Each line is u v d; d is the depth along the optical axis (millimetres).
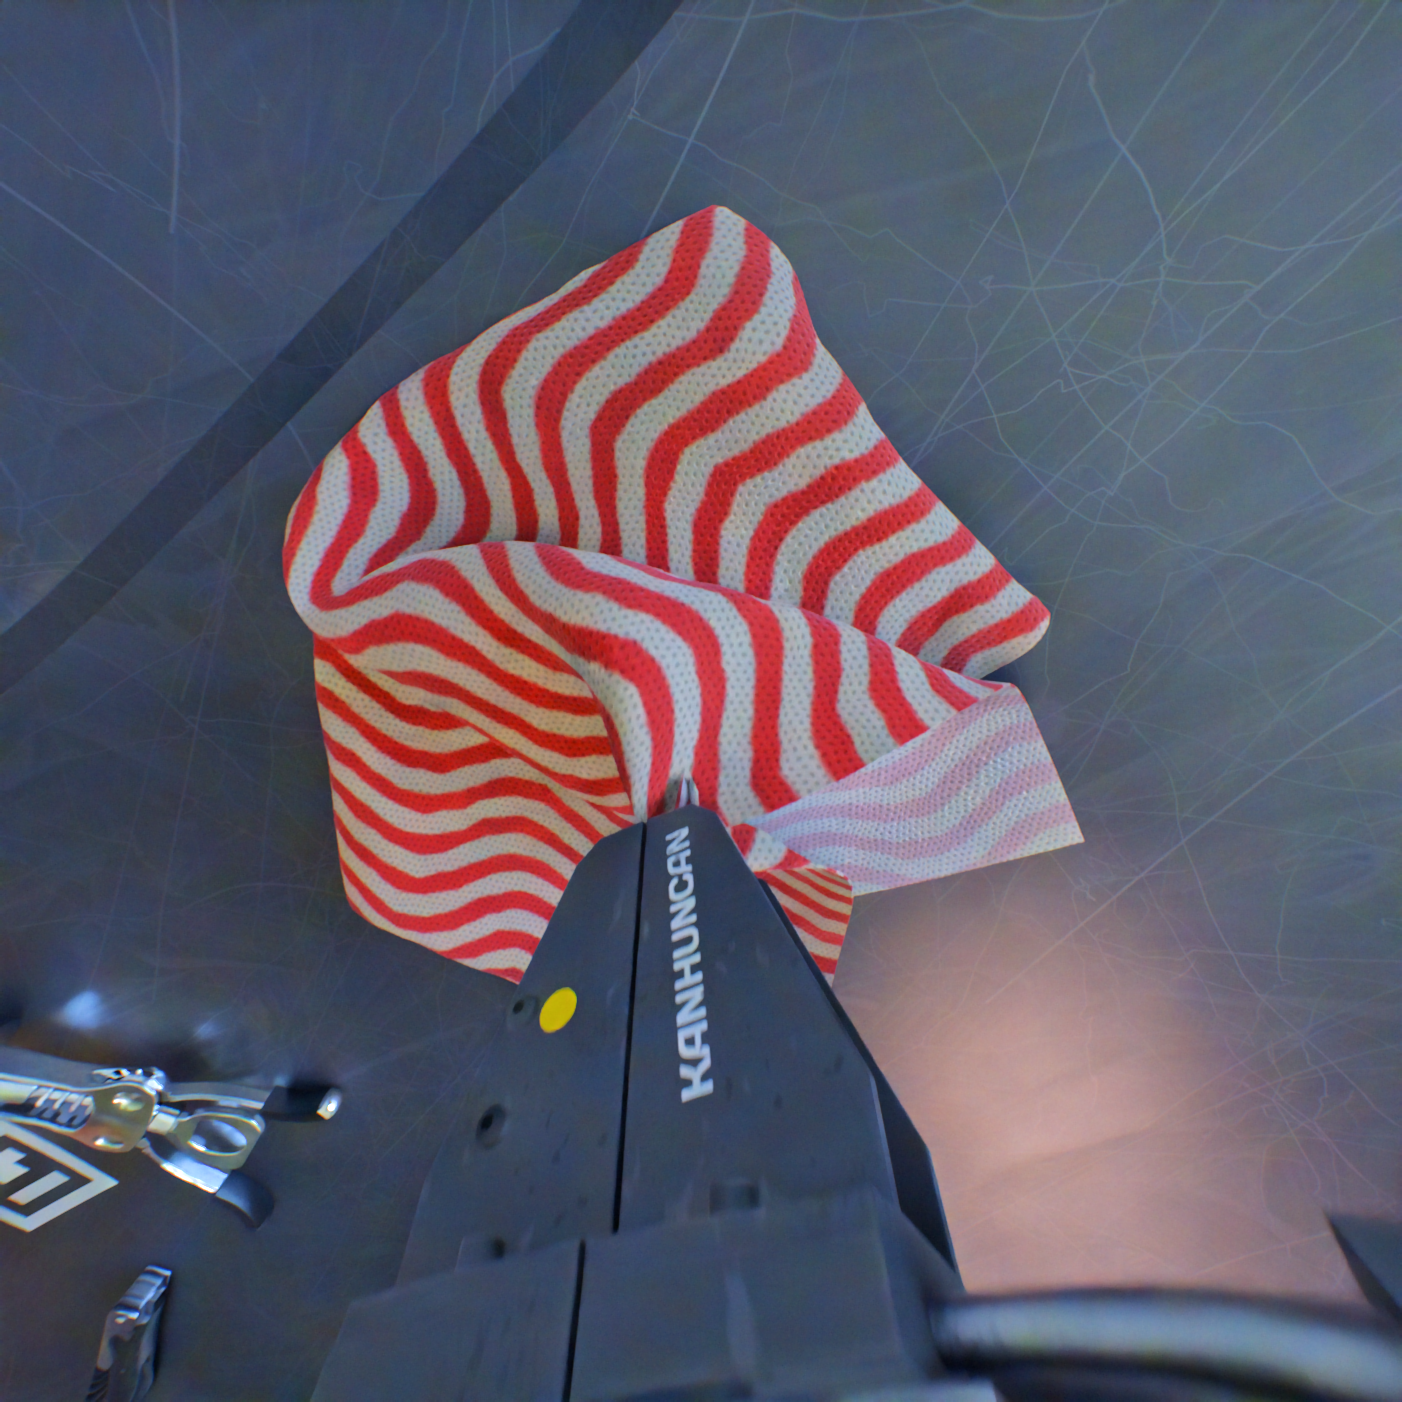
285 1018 334
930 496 168
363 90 167
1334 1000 226
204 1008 342
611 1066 109
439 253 178
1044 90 147
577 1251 85
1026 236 156
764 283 159
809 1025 99
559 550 166
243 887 298
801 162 157
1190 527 175
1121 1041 249
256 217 183
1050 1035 254
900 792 220
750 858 167
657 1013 112
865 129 153
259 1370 494
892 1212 78
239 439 210
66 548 238
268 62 169
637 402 167
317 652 232
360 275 184
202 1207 425
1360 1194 257
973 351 167
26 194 193
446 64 162
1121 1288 72
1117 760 205
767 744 157
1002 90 147
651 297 162
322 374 197
